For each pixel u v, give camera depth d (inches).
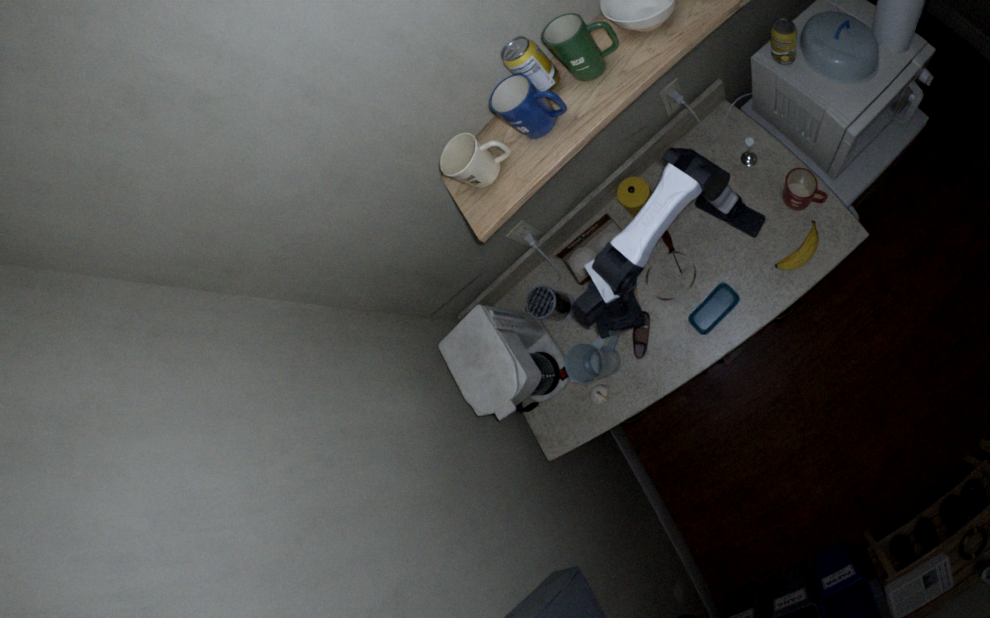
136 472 14.10
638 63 18.25
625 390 37.66
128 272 19.46
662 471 63.49
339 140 21.64
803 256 25.69
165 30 9.93
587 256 40.58
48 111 8.12
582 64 18.75
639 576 41.73
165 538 13.19
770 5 21.83
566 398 42.09
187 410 19.23
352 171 24.32
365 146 23.06
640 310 29.12
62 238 13.68
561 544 36.73
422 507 28.63
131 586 9.80
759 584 45.24
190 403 19.69
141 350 18.53
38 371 11.28
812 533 41.78
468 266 42.08
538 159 22.55
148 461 15.13
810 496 43.89
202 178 18.17
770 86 24.38
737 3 13.81
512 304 48.46
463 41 19.16
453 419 39.05
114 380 15.83
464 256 40.05
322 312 35.04
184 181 17.50
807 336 48.98
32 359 11.15
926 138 30.72
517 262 44.32
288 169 21.43
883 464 35.57
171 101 13.16
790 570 41.35
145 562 11.35
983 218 23.34
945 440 27.40
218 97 14.77
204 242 22.06
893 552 26.40
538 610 24.11
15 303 11.04
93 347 15.45
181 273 22.81
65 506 9.27
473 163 22.16
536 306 39.23
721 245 32.30
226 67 13.66
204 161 17.37
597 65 19.02
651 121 33.00
